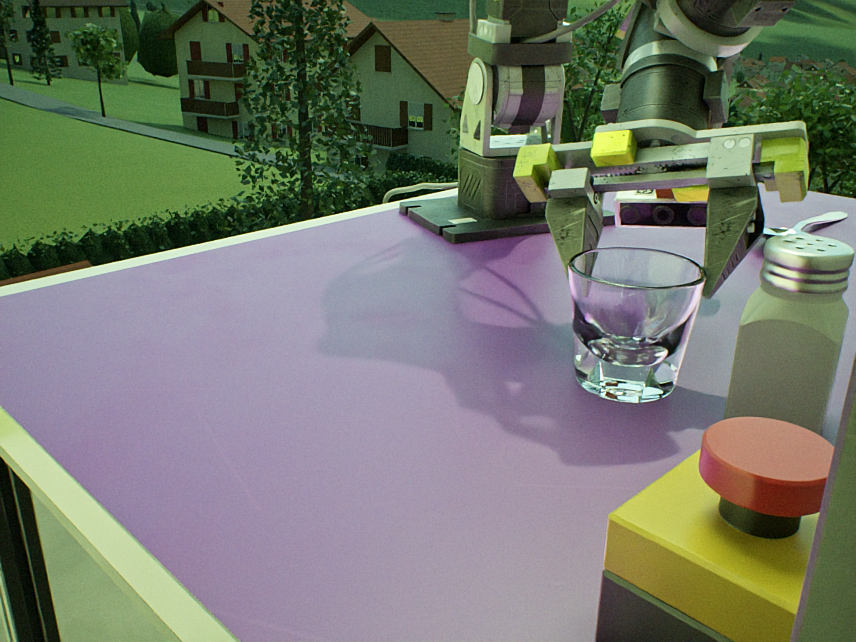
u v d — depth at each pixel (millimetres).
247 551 323
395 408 435
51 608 642
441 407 436
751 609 227
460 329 538
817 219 776
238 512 347
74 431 410
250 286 614
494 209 759
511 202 761
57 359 490
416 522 341
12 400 440
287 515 345
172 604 318
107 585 1468
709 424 421
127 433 408
